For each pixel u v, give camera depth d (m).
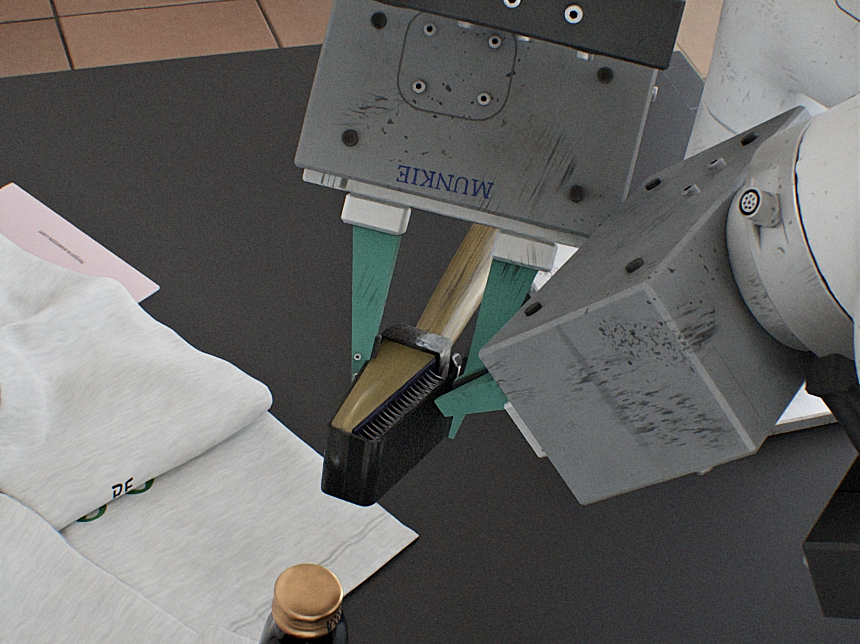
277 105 1.243
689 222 0.507
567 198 0.620
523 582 0.944
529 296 1.122
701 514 0.998
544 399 0.523
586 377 0.508
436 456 1.006
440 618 0.918
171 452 0.954
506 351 0.521
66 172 1.156
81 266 1.086
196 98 1.237
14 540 0.893
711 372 0.483
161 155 1.182
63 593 0.891
